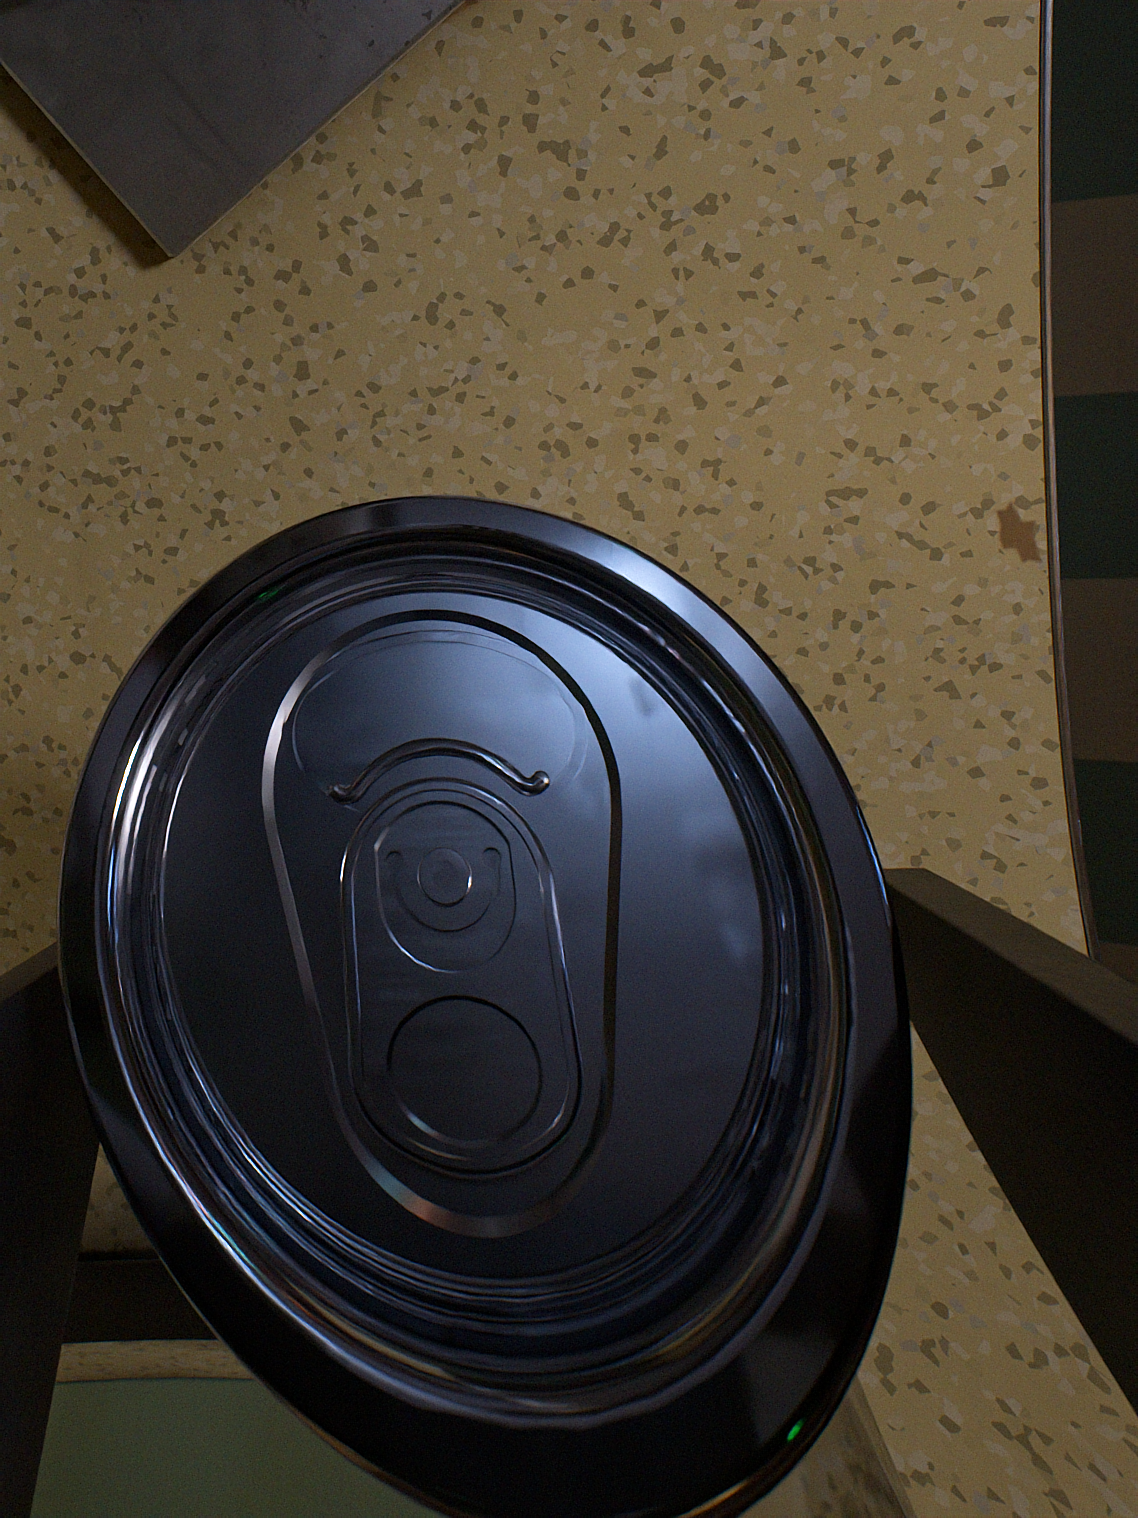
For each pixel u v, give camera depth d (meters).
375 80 0.285
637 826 0.089
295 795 0.096
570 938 0.087
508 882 0.089
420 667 0.099
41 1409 0.087
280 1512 0.300
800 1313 0.073
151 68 0.288
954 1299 0.324
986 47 0.267
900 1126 0.075
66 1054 0.097
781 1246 0.074
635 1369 0.073
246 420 0.312
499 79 0.285
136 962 0.091
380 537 0.101
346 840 0.093
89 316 0.313
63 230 0.310
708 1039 0.082
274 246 0.301
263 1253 0.079
